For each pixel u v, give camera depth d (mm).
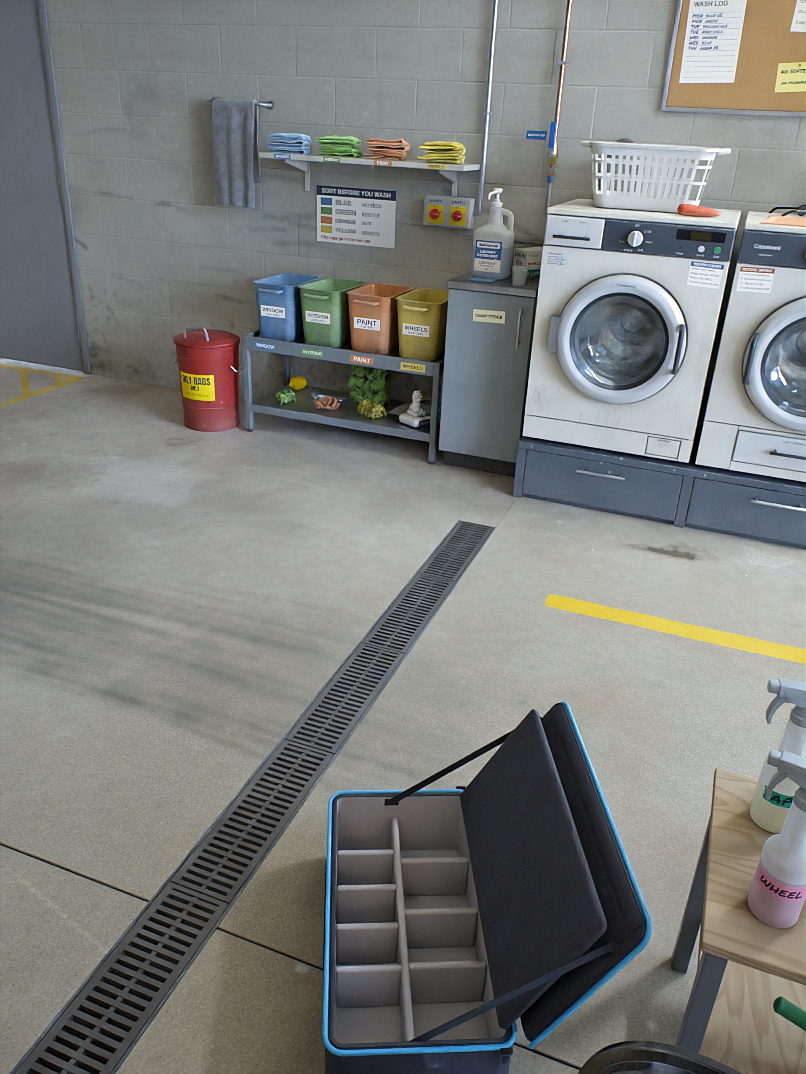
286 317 4046
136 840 1866
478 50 3649
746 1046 1344
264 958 1619
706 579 3092
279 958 1620
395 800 1787
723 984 1441
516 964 1354
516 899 1437
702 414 3922
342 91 3923
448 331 3681
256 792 2030
